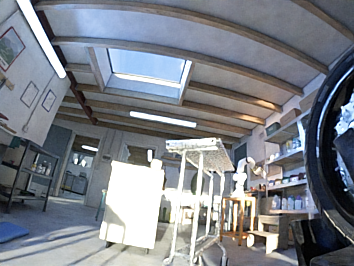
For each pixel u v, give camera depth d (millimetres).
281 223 1596
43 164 1851
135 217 1373
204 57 2138
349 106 285
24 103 1690
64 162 4081
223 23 1569
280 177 2621
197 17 1529
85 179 7306
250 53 1994
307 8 1119
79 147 7842
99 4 1417
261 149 3428
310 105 1770
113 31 1912
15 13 1119
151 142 4764
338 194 301
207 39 1923
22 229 877
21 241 747
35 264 580
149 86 3250
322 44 1524
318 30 1383
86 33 1928
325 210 312
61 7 1397
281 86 2255
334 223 274
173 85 3358
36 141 2075
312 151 406
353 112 273
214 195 4427
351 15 1066
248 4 1382
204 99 3163
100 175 4128
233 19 1592
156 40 2031
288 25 1468
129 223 1341
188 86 2658
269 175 2934
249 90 2702
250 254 1430
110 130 4693
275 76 2269
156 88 3256
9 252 568
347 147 249
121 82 3186
